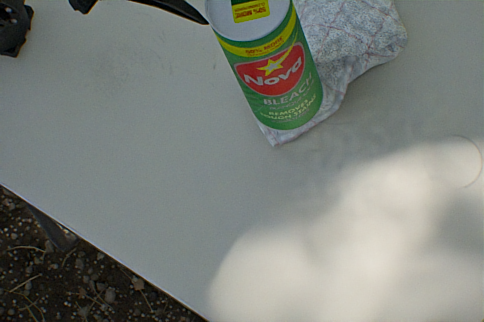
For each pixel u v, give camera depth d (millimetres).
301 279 1194
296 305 1186
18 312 1908
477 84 1243
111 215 1225
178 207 1223
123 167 1240
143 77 1268
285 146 1236
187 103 1256
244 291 1194
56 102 1265
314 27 1210
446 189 1212
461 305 1177
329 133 1237
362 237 1203
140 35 1282
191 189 1228
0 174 1245
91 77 1271
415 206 1209
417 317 1176
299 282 1193
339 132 1237
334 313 1182
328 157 1229
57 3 1299
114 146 1247
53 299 1910
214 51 1271
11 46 1273
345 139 1234
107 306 1902
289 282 1194
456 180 1214
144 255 1211
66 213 1229
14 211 1958
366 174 1222
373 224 1206
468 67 1249
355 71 1240
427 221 1203
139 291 1906
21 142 1254
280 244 1206
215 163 1235
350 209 1212
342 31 1202
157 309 1895
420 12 1270
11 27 1244
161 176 1234
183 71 1267
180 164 1237
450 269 1188
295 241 1206
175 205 1224
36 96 1269
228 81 1260
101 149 1247
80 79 1271
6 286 1921
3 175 1245
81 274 1920
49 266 1927
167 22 1285
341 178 1222
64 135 1254
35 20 1295
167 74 1267
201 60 1269
